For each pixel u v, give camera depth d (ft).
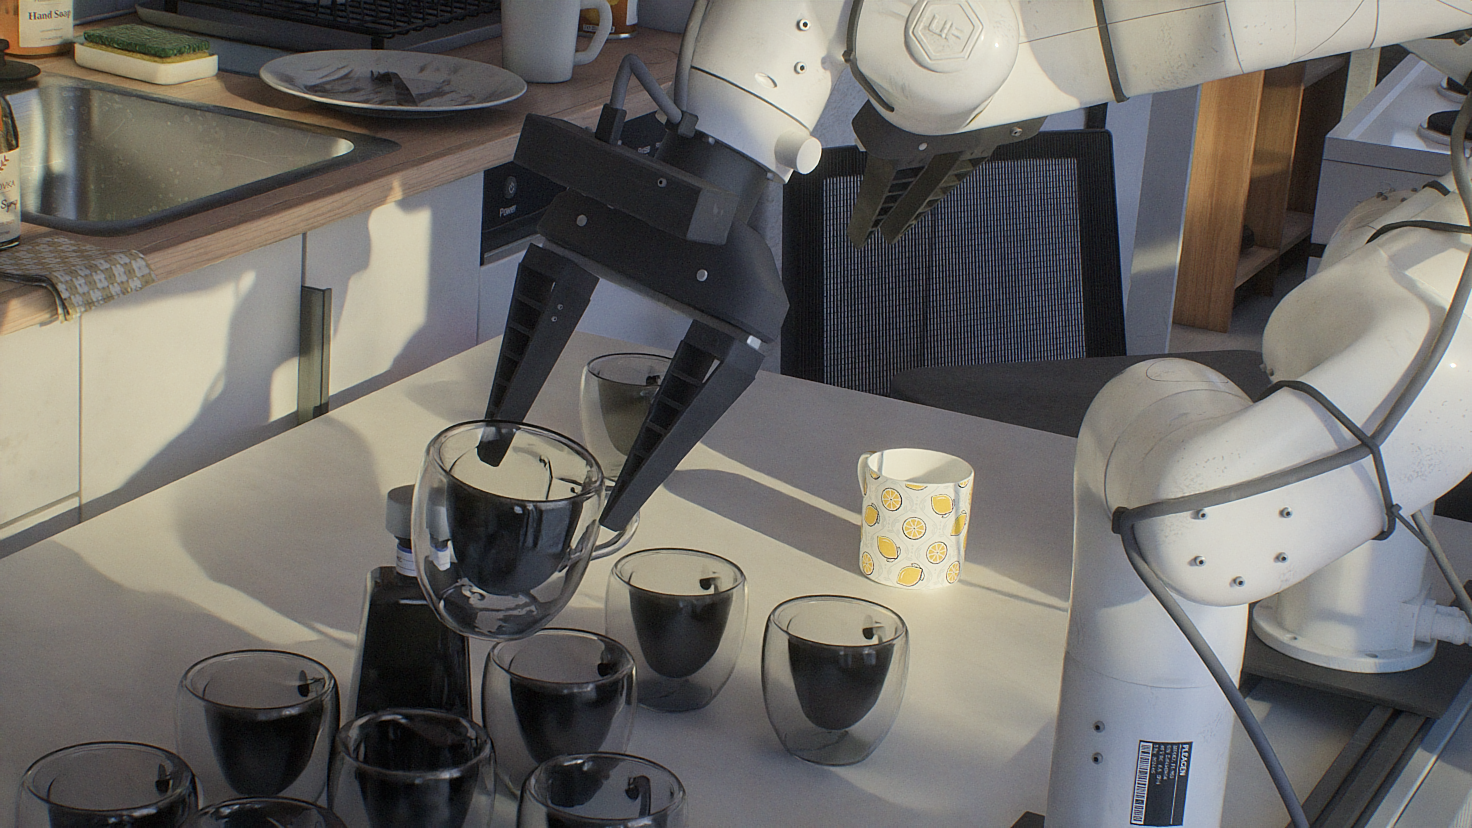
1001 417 8.855
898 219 6.696
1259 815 6.044
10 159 7.321
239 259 7.945
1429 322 4.689
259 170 9.011
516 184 9.240
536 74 9.798
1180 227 16.261
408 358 8.865
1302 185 20.473
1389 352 4.664
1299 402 4.674
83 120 9.247
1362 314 4.759
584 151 4.709
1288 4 4.772
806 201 10.282
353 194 8.313
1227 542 4.697
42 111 9.194
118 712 6.116
